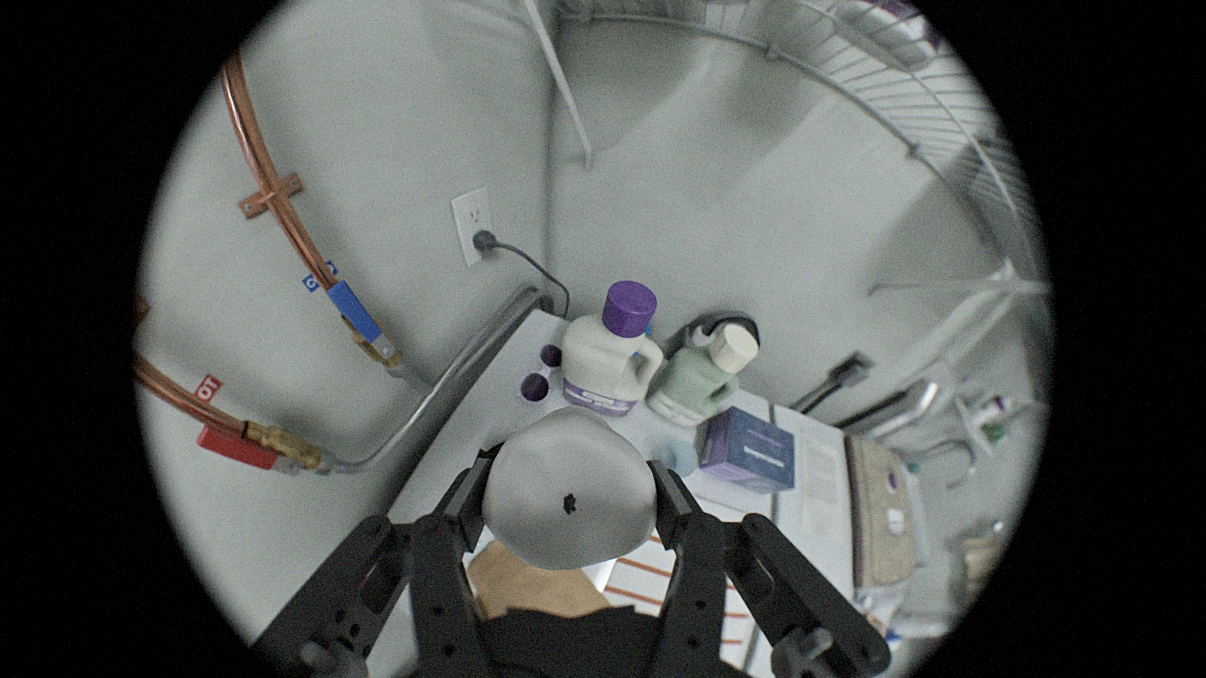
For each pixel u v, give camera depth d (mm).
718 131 251
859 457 338
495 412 381
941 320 195
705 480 347
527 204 397
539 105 272
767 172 262
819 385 512
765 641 142
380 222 161
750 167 270
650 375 317
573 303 681
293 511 97
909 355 293
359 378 192
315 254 95
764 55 134
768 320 460
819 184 230
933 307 199
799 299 387
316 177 83
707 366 292
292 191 69
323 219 105
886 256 226
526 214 410
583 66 231
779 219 306
